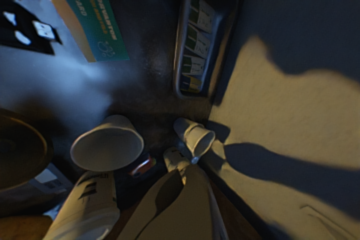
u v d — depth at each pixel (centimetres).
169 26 12.5
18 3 5.7
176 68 13.1
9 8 5.6
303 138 14.9
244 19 18.7
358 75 10.1
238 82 22.5
